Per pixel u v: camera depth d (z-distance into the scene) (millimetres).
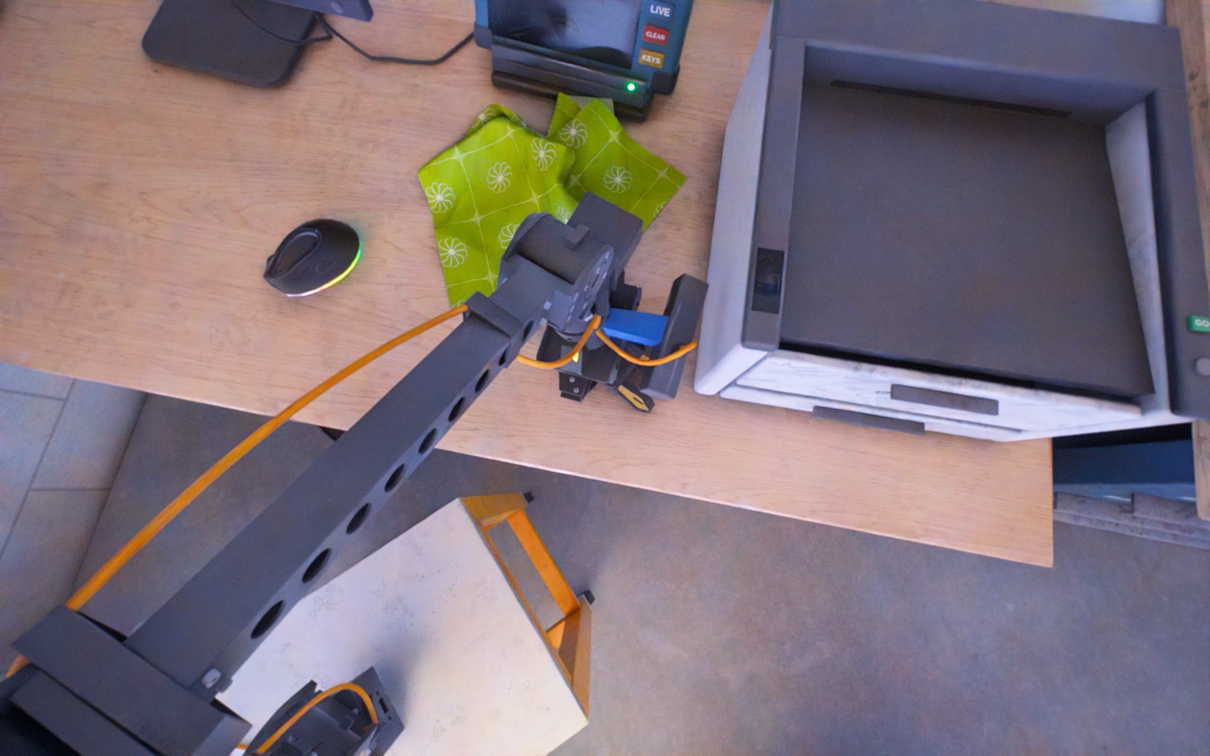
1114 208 482
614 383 604
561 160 612
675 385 495
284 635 654
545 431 620
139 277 663
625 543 1315
